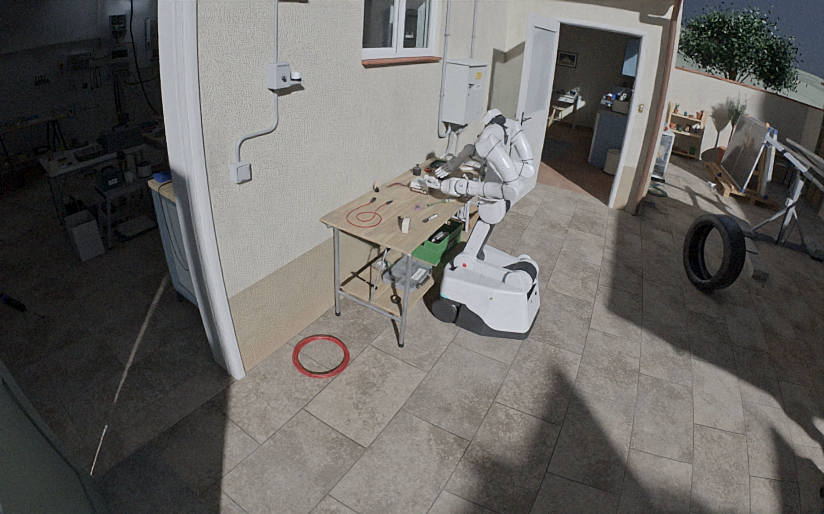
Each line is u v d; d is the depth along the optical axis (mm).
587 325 2364
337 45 1939
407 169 2956
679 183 5196
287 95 1741
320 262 2286
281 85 1616
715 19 7604
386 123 2538
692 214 4109
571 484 1306
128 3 4939
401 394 1869
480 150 1918
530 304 2223
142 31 5312
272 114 1693
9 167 3919
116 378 1677
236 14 1380
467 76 3029
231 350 1769
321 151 2053
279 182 1839
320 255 2270
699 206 4361
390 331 2330
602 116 5412
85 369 1668
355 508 1249
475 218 3634
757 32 6253
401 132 2737
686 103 6620
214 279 1598
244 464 1386
